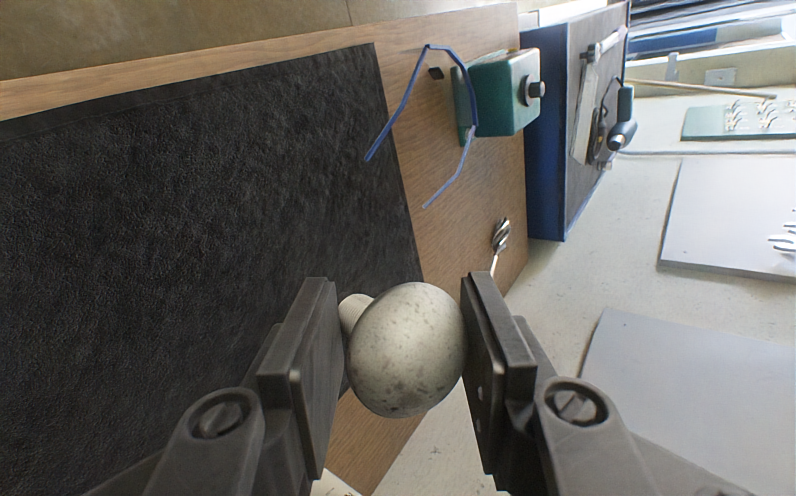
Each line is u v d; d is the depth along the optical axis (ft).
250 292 0.997
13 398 0.654
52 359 0.689
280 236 1.047
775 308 2.093
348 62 1.152
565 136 2.472
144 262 0.786
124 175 0.735
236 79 0.884
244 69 0.896
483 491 1.581
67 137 0.660
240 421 0.191
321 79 1.080
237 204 0.932
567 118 2.425
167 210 0.806
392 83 1.349
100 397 0.758
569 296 2.528
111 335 0.758
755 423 1.537
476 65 1.654
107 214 0.723
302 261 1.122
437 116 1.614
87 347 0.728
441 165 1.699
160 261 0.810
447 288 1.922
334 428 1.373
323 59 1.075
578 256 2.906
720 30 16.329
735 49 5.950
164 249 0.813
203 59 0.832
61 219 0.670
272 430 0.201
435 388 0.252
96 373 0.747
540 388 0.199
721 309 2.166
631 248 2.855
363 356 0.245
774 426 1.512
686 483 0.166
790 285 2.216
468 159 1.898
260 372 0.206
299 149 1.055
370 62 1.227
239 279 0.966
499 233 2.257
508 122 1.686
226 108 0.875
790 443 1.448
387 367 0.241
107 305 0.745
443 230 1.801
